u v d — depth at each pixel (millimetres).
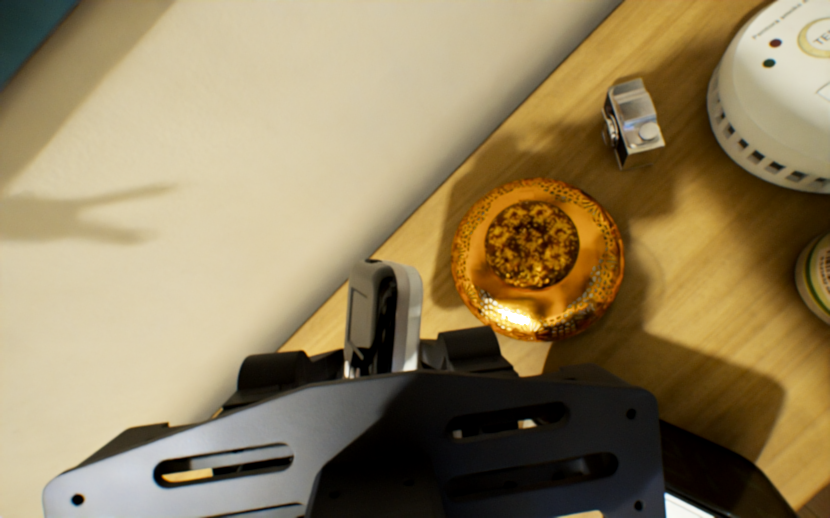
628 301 263
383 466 89
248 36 163
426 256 318
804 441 219
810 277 215
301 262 306
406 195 342
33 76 128
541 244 218
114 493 87
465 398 95
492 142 324
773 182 252
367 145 261
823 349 225
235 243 243
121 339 235
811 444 217
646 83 295
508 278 224
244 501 90
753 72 236
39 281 177
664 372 247
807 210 244
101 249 186
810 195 245
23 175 145
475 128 341
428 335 302
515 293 240
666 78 291
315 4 172
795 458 218
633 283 265
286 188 239
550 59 344
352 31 194
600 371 115
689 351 246
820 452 215
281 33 171
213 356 316
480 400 95
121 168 166
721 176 264
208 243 228
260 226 247
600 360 260
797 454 218
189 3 142
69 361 220
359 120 240
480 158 324
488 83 306
